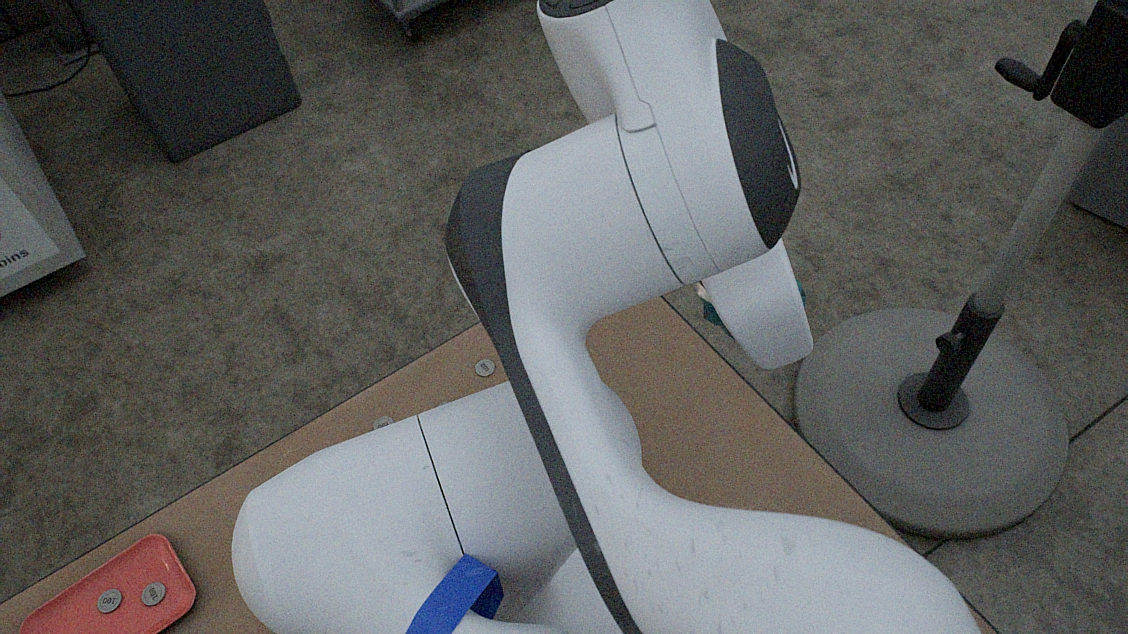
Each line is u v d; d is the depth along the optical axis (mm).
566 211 430
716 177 409
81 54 2541
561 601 744
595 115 493
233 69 2195
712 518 381
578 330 464
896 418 1654
